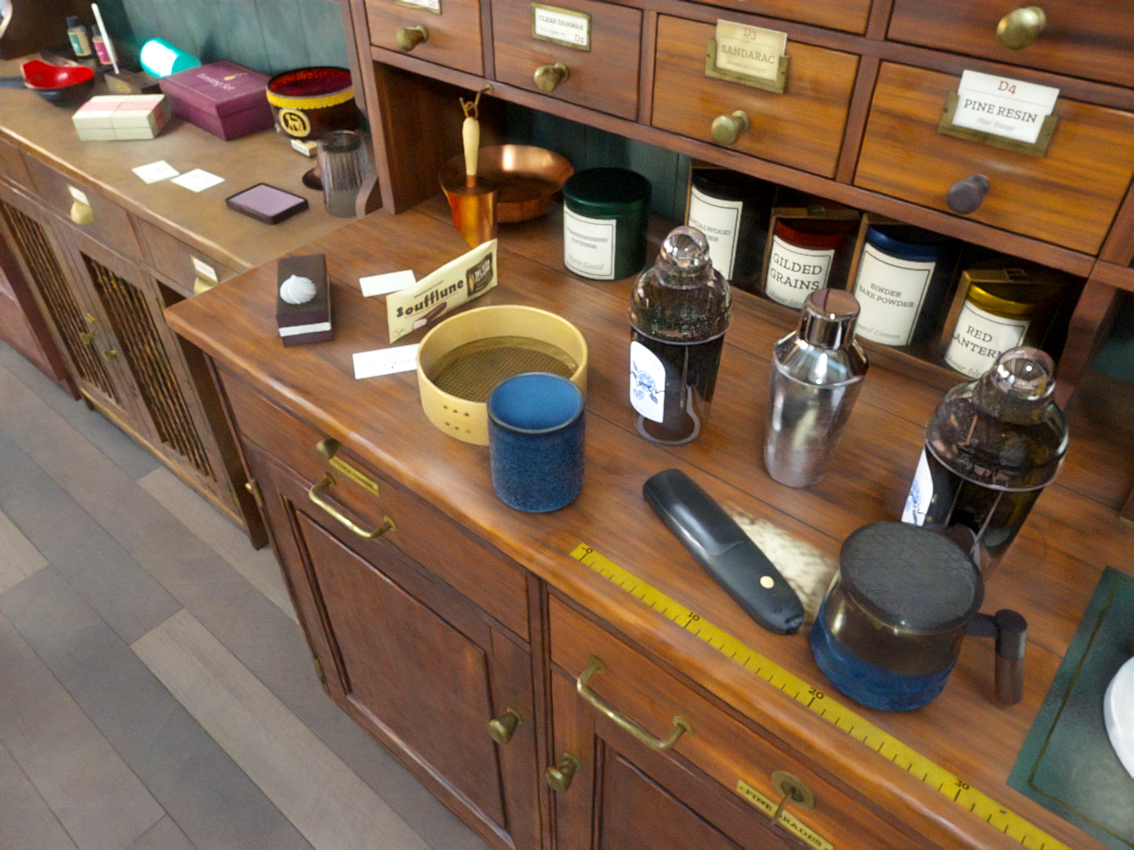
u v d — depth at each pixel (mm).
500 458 674
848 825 622
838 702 573
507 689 925
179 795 1450
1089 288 609
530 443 648
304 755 1501
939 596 513
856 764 541
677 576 657
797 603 617
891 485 729
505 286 985
